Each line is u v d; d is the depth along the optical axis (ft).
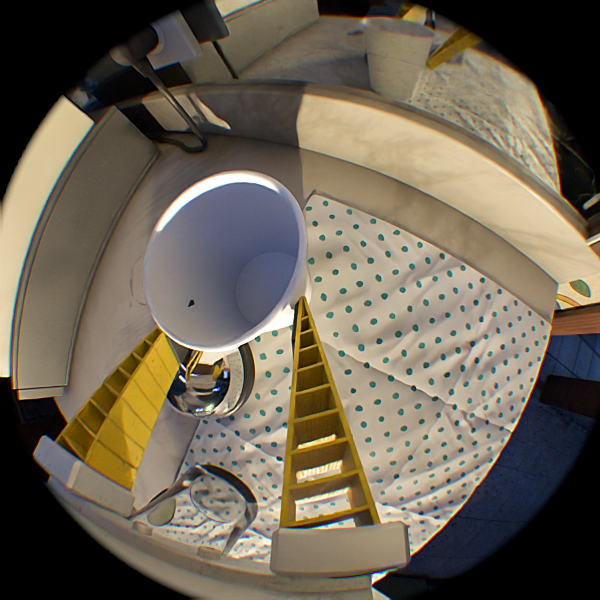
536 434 2.477
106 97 0.576
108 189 0.632
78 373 0.712
